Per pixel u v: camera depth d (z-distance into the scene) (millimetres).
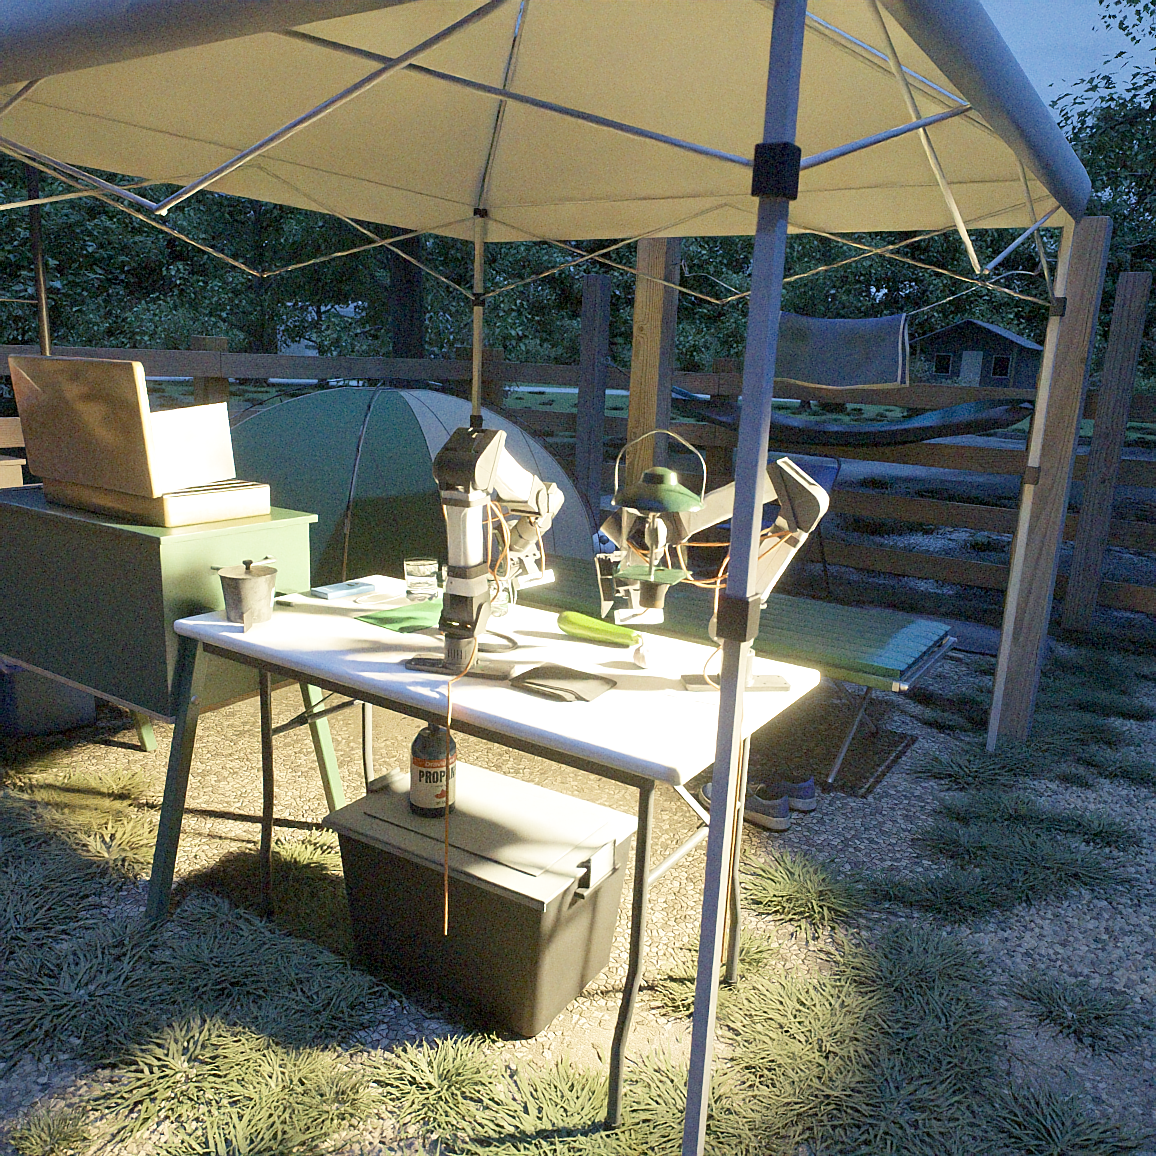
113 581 2235
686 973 2154
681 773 1425
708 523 1733
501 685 1742
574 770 3171
